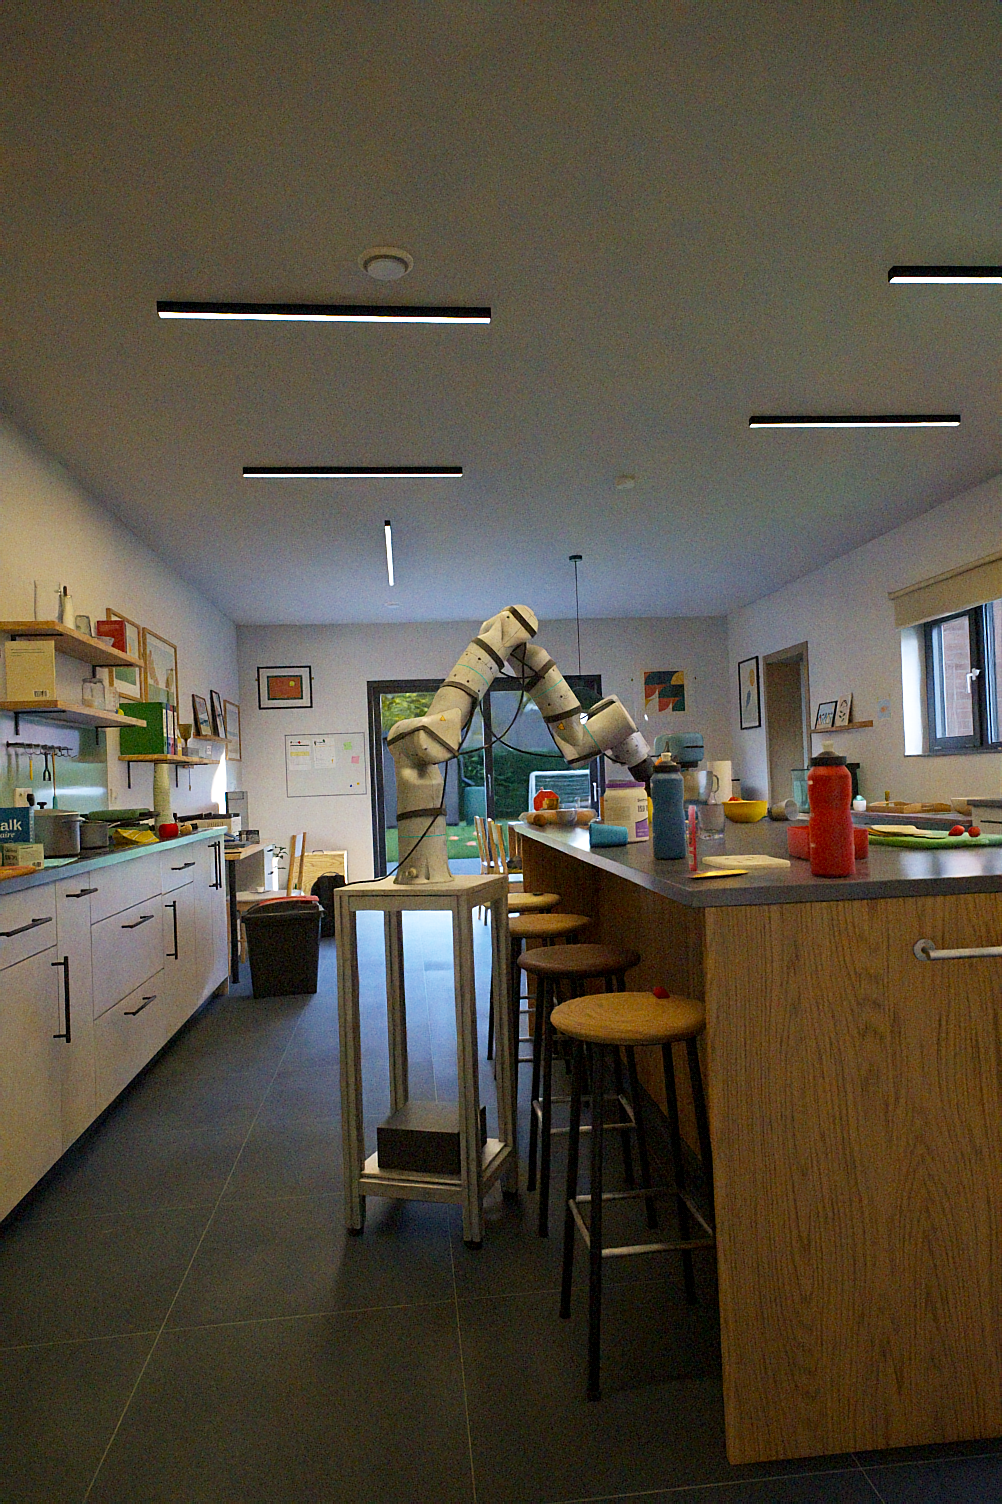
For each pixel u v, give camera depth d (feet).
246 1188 9.055
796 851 6.861
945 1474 5.147
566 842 9.363
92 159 8.316
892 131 8.359
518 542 22.076
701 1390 5.875
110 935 10.840
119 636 17.170
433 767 8.374
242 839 21.568
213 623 28.090
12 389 12.874
